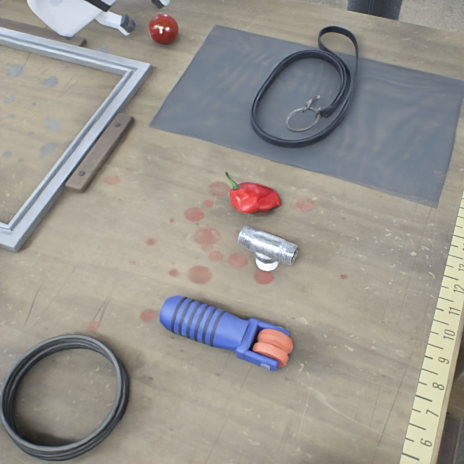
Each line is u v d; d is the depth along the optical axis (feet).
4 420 1.484
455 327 1.674
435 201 1.931
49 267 1.839
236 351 1.571
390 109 2.209
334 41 2.460
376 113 2.187
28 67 2.421
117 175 2.056
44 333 1.705
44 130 2.200
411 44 2.432
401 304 1.724
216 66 2.375
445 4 7.286
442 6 7.263
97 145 2.104
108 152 2.095
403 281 1.770
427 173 2.012
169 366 1.633
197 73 2.365
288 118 2.172
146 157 2.102
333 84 2.292
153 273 1.814
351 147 2.088
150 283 1.793
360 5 3.027
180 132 2.155
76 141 2.113
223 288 1.775
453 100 2.227
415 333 1.669
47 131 2.196
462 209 1.921
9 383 1.558
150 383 1.606
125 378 1.601
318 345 1.656
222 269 1.815
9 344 1.687
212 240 1.880
